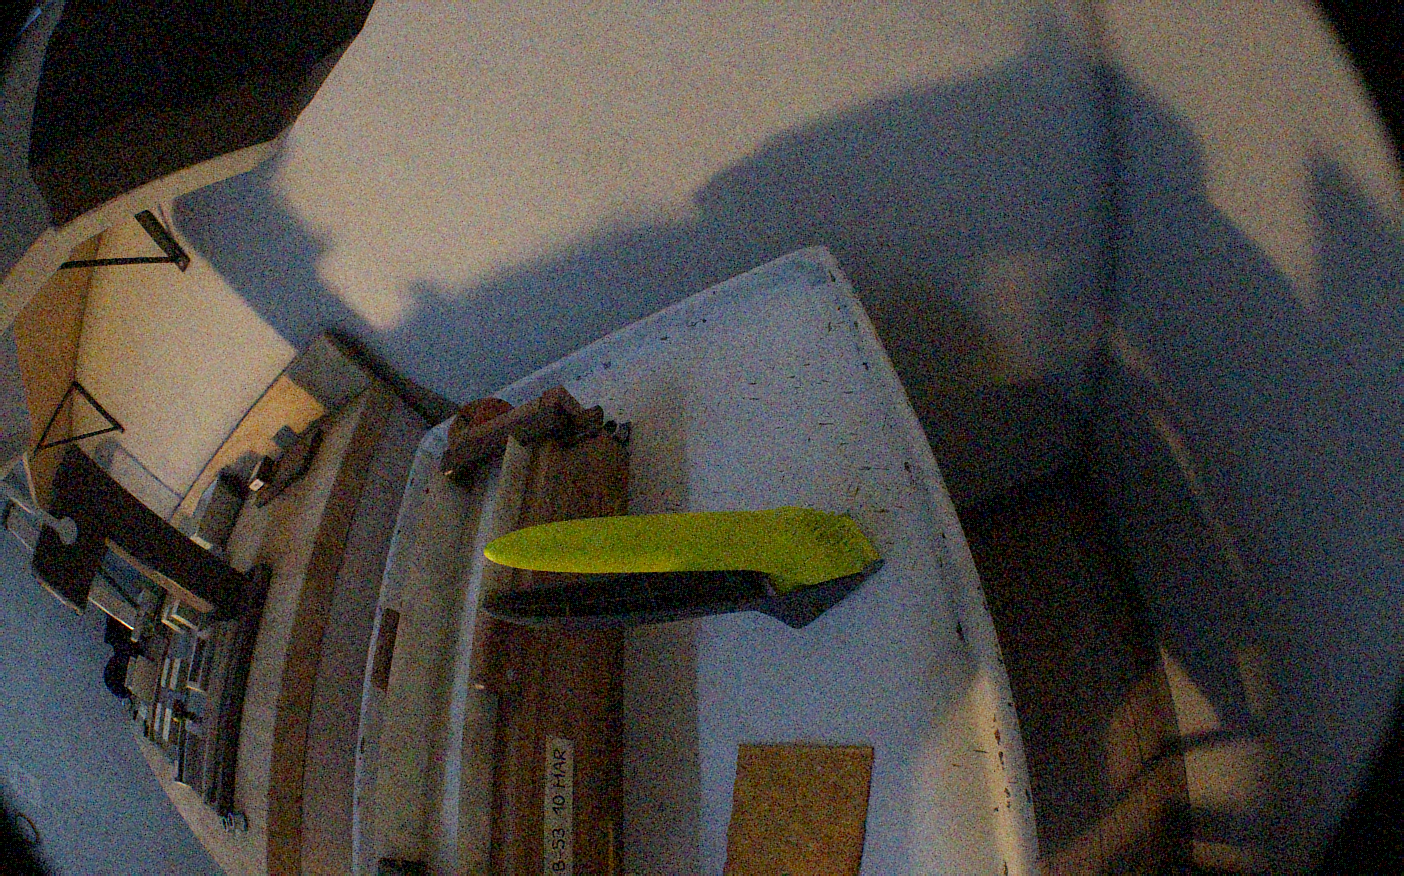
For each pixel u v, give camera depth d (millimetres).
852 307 327
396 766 198
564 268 495
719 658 260
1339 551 127
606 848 199
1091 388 665
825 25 318
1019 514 903
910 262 503
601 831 203
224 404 579
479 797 171
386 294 492
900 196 444
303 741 302
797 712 223
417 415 609
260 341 508
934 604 221
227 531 627
